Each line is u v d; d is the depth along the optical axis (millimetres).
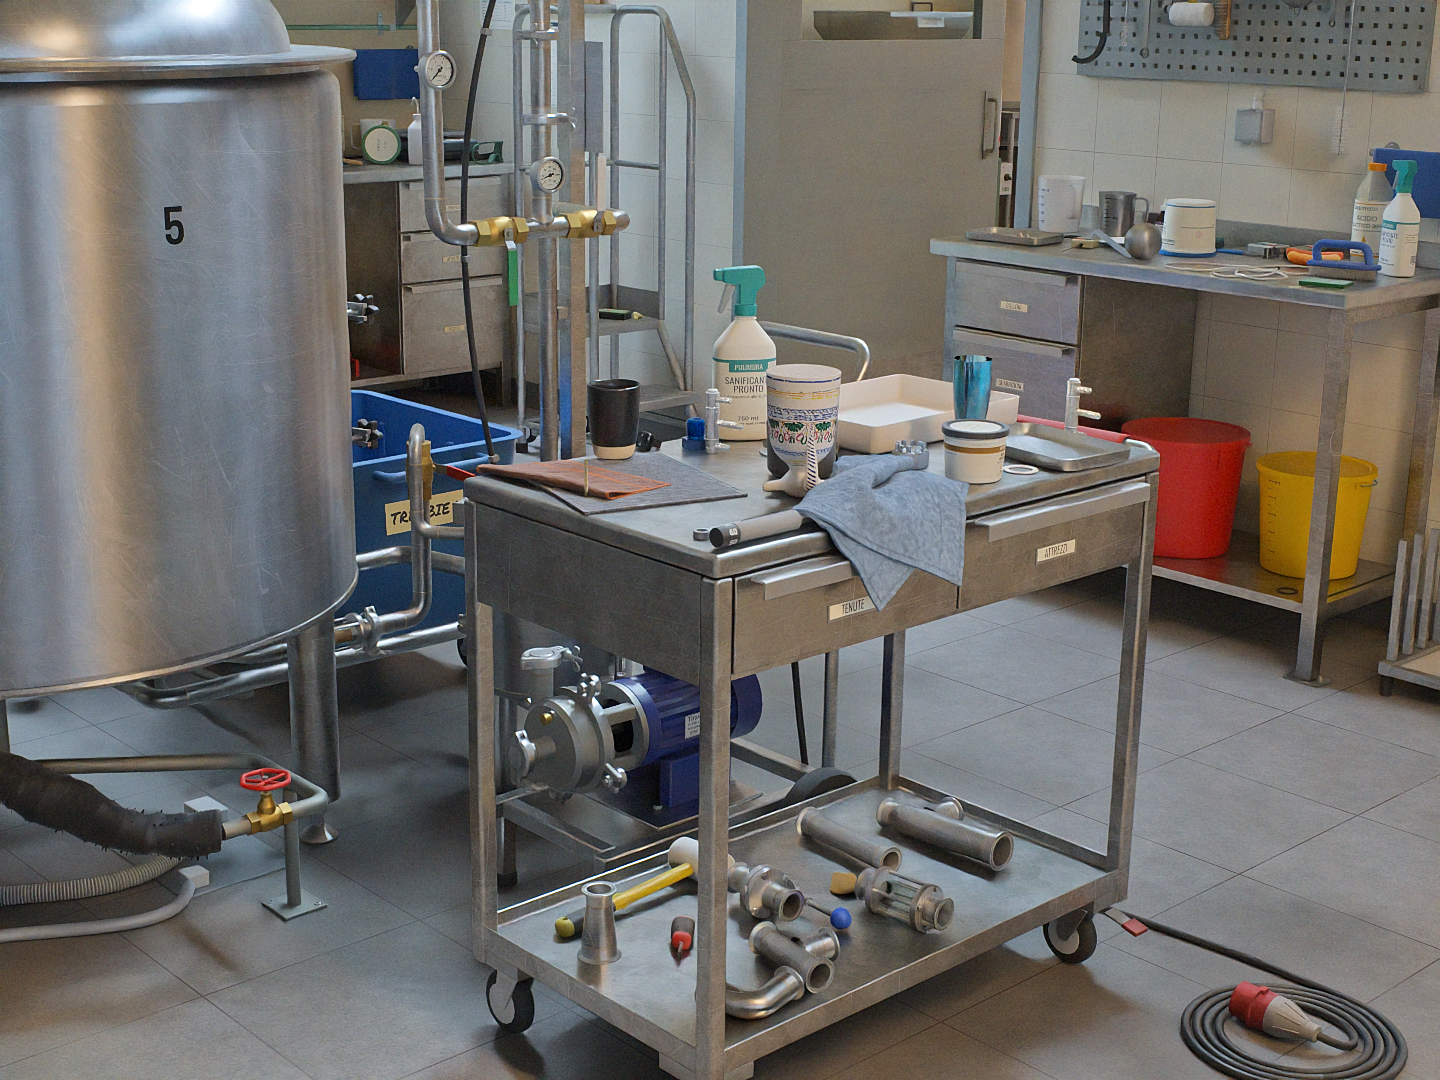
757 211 6381
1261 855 3617
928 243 7051
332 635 3526
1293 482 4645
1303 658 4528
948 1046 2946
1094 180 5336
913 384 3274
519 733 3217
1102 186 5320
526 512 2644
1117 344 4937
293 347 3164
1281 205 4933
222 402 3041
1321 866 3575
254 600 3162
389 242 6936
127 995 3059
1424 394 4657
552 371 4141
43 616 2943
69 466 2905
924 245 7038
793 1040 2663
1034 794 3881
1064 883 3118
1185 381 5172
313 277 3204
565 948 2884
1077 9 5282
